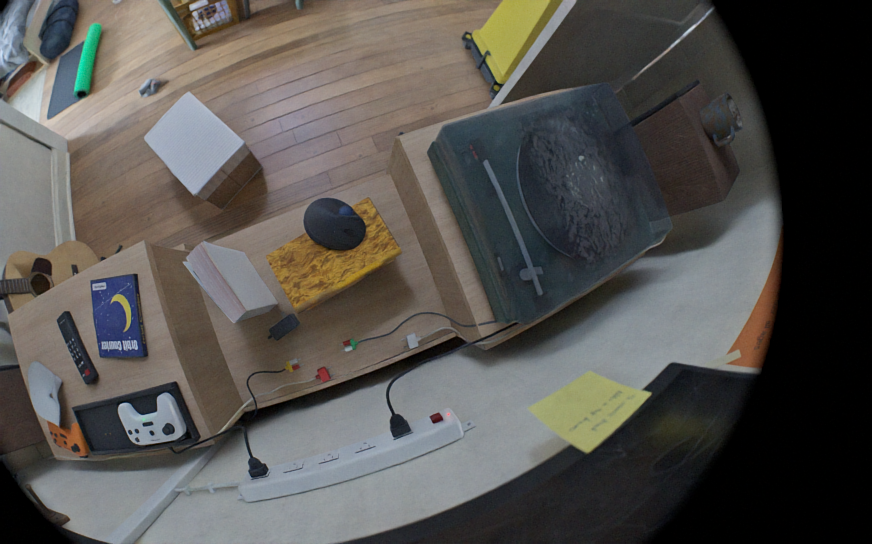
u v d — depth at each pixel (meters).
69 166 1.356
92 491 0.405
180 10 1.220
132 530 0.258
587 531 0.091
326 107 1.396
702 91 0.408
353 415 0.616
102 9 1.541
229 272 0.586
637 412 0.158
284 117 1.388
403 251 0.784
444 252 0.607
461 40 1.465
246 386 0.732
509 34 1.119
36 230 1.045
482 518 0.145
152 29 1.484
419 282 0.774
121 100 1.411
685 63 0.783
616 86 1.219
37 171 1.109
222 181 1.167
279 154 1.362
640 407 0.161
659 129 0.483
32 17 1.177
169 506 0.366
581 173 0.467
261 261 0.777
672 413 0.129
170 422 0.492
